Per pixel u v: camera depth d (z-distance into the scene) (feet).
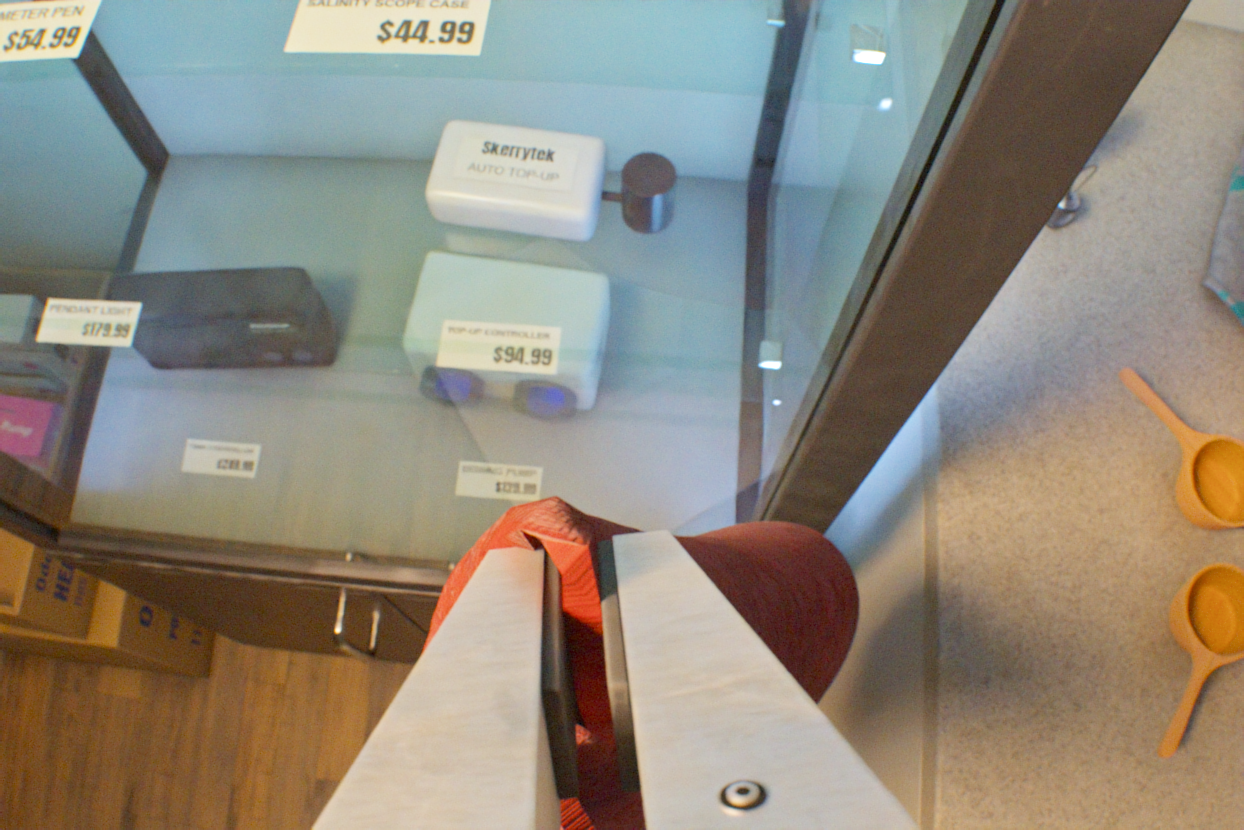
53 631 3.534
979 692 1.719
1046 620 1.762
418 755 0.276
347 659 4.623
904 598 2.017
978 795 1.657
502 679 0.312
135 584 3.054
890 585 2.144
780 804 0.242
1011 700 1.713
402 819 0.249
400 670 4.610
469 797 0.256
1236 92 2.194
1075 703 1.710
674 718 0.283
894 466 2.199
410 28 1.099
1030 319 1.968
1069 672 1.729
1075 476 1.856
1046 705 1.710
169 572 2.777
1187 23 2.266
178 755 4.448
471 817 0.248
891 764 1.977
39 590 3.302
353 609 3.037
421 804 0.255
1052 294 1.989
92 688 4.543
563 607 0.362
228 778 4.420
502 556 0.402
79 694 4.530
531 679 0.311
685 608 0.346
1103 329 1.963
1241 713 1.698
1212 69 2.216
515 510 0.420
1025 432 1.886
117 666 4.547
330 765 4.454
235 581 2.783
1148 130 2.141
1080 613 1.766
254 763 4.447
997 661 1.737
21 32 1.111
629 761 0.321
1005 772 1.670
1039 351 1.944
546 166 1.943
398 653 4.001
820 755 0.259
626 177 1.907
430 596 2.700
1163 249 2.032
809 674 1.044
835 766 0.254
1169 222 2.056
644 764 0.264
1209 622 1.742
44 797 4.352
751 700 0.288
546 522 0.380
